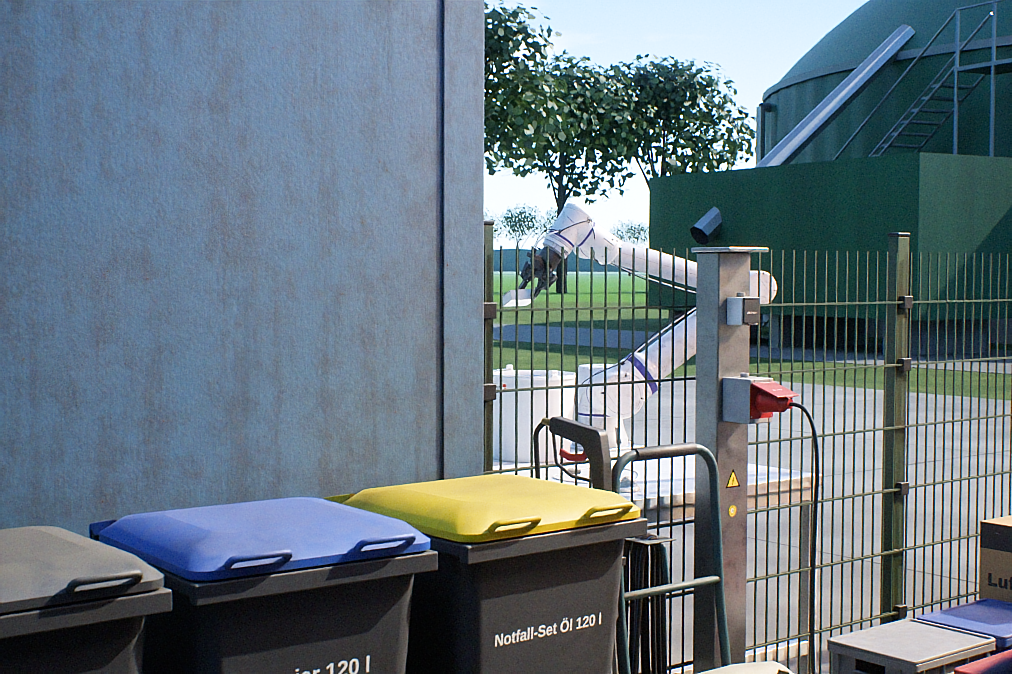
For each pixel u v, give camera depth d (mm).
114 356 2827
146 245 2860
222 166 2959
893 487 4489
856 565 6531
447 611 2722
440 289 3324
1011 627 4146
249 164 2998
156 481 2894
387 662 2574
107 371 2819
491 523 2686
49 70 2721
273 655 2430
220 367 2975
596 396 4747
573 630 2867
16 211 2693
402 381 3267
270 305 3043
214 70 2938
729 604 3868
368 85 3176
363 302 3191
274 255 3044
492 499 2807
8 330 2692
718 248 3765
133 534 2554
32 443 2730
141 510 2876
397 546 2533
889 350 4511
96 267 2796
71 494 2783
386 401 3241
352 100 3152
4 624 2099
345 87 3139
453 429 3357
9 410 2700
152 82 2854
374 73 3185
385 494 2917
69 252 2761
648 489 4051
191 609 2361
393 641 2577
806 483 4307
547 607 2814
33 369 2725
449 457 3353
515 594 2755
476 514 2696
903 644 3954
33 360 2725
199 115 2921
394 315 3246
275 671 2436
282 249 3056
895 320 4462
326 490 3150
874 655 3854
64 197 2750
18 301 2702
